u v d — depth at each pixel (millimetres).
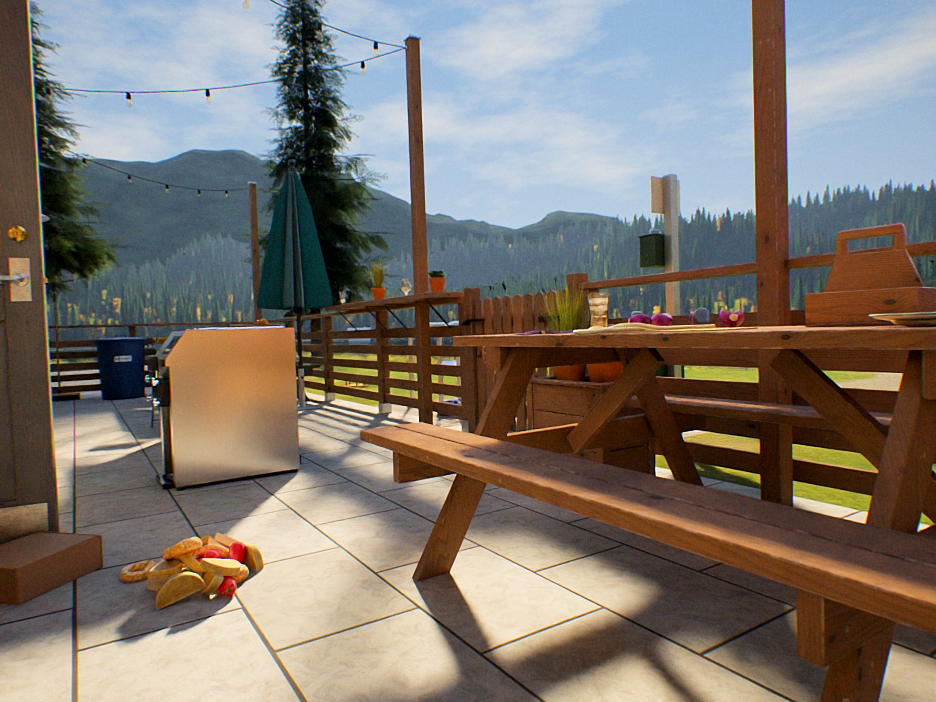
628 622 1591
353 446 4203
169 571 1845
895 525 1014
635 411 2979
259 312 9460
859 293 1459
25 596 1841
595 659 1420
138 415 6362
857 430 1403
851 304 1473
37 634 1635
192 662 1467
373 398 6125
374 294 5550
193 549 1902
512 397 2086
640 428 2483
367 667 1419
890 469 1043
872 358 2274
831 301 1508
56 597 1868
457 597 1774
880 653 990
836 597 798
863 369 2302
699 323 2037
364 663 1437
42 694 1354
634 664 1394
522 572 1939
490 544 2202
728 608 1649
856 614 868
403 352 5518
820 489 2764
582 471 1406
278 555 2163
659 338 1505
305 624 1640
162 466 3752
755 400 2674
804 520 1013
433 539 1935
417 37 4922
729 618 1594
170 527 2527
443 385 4944
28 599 1850
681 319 2980
